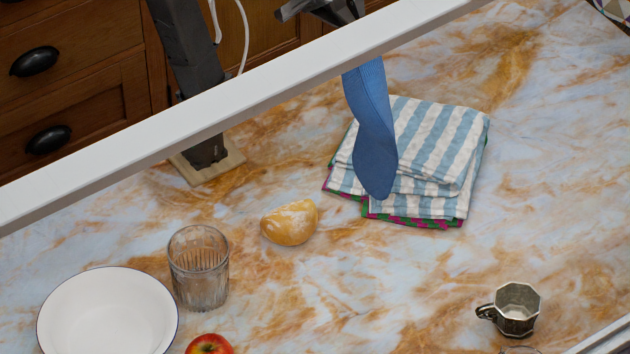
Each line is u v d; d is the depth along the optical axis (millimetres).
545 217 2204
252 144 2301
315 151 2291
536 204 2220
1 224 1191
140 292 2085
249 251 2164
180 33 2083
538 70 2404
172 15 2066
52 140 3055
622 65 2410
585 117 2336
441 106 2264
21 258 2157
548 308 2096
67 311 2072
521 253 2160
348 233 2185
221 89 1287
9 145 3037
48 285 2125
